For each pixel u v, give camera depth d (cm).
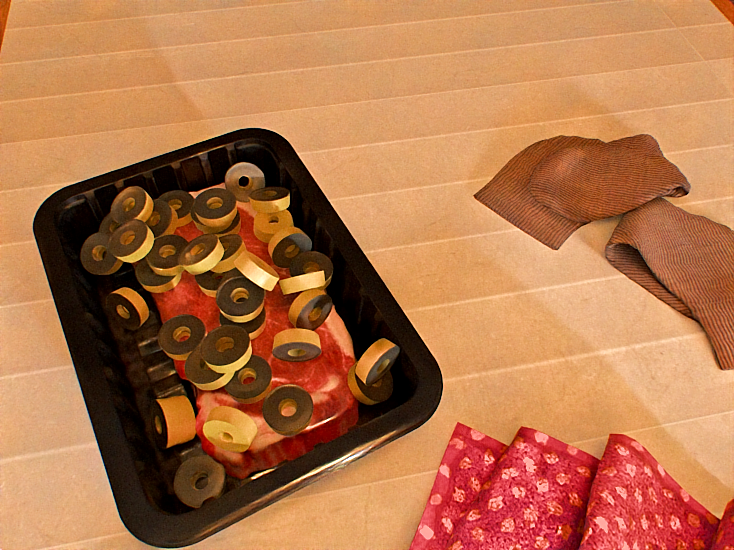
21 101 48.1
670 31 55.1
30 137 45.8
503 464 30.6
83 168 44.1
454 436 32.8
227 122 47.1
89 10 55.3
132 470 27.6
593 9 56.9
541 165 44.0
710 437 33.4
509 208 42.1
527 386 35.0
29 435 32.8
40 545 29.7
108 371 30.8
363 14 55.7
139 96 48.7
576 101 49.3
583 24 55.5
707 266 39.2
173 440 30.3
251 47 52.6
